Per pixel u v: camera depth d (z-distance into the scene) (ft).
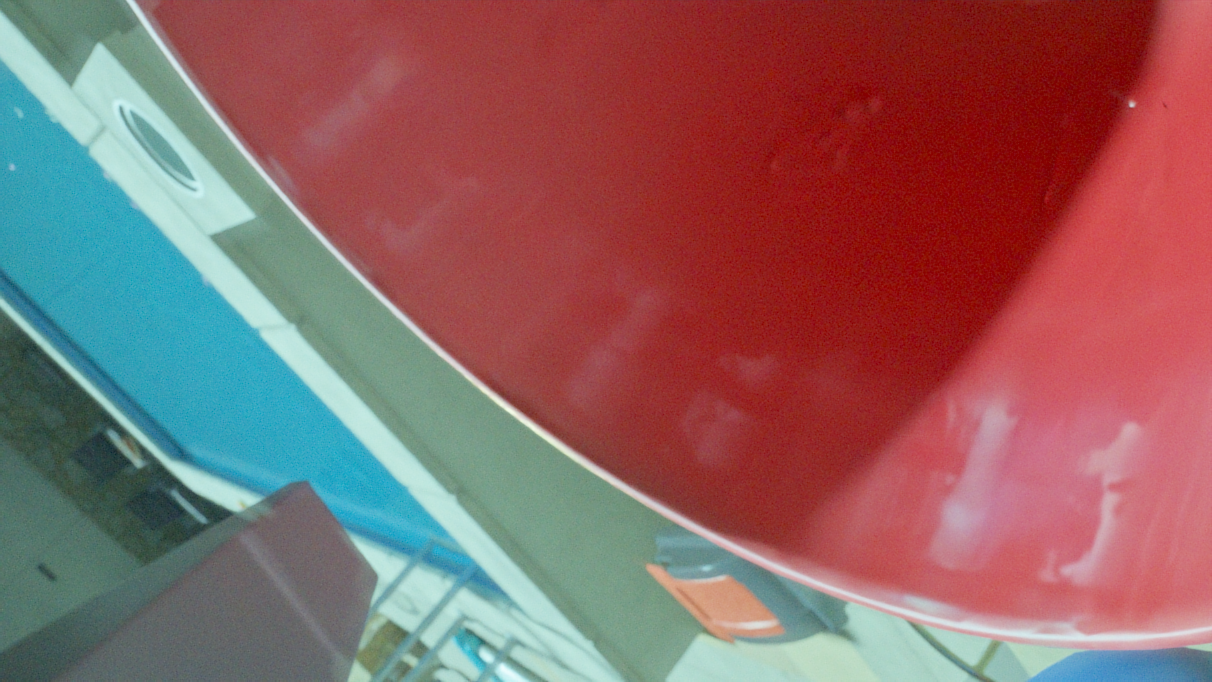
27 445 50.110
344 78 0.984
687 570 7.104
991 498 0.772
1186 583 0.587
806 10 1.026
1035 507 0.736
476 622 14.886
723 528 0.901
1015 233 0.878
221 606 0.212
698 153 1.039
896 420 0.872
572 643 11.687
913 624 1.429
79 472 51.289
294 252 9.666
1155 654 0.751
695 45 1.045
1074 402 0.759
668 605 11.790
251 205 7.867
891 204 0.965
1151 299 0.742
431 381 10.352
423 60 1.008
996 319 0.856
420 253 1.017
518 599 11.831
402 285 1.011
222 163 7.760
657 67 1.046
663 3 1.042
